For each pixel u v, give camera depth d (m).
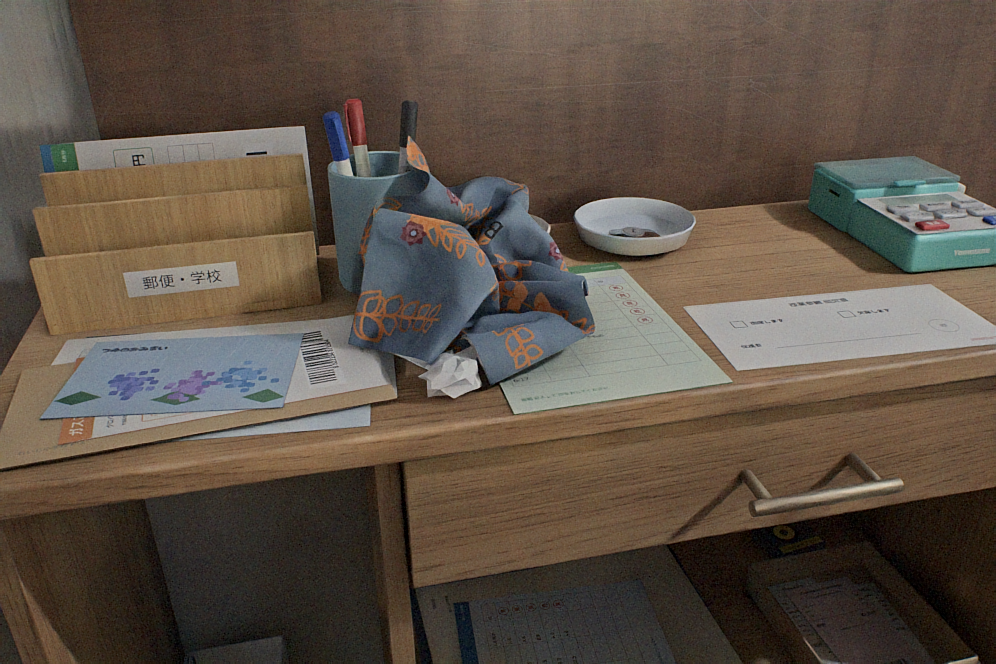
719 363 0.574
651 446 0.560
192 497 0.860
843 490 0.565
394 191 0.640
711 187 0.869
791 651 0.848
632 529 0.591
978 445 0.630
